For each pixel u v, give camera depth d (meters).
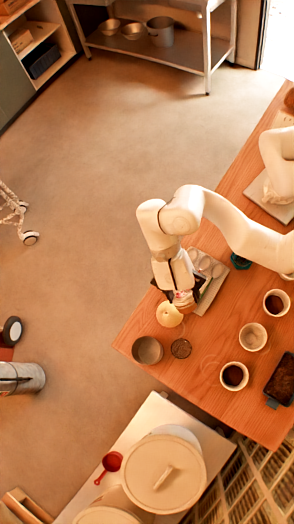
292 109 1.184
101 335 1.887
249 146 1.147
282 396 0.819
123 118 2.481
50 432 1.714
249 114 2.306
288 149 0.765
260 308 0.935
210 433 1.217
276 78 2.417
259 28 2.063
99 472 1.218
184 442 0.959
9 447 1.706
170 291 0.860
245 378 0.831
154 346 0.943
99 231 2.139
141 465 0.953
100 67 2.796
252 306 0.942
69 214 2.228
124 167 2.296
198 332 0.942
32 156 2.500
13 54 2.218
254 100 2.353
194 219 0.632
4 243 2.238
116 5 2.623
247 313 0.937
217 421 1.607
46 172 2.407
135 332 0.972
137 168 2.274
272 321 0.915
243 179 1.100
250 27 2.110
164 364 0.923
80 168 2.361
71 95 2.704
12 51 2.192
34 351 1.913
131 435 1.263
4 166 2.521
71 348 1.886
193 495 0.888
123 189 2.228
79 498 1.180
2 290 2.103
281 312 0.894
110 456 1.237
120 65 2.758
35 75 2.682
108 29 2.662
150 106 2.485
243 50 2.366
